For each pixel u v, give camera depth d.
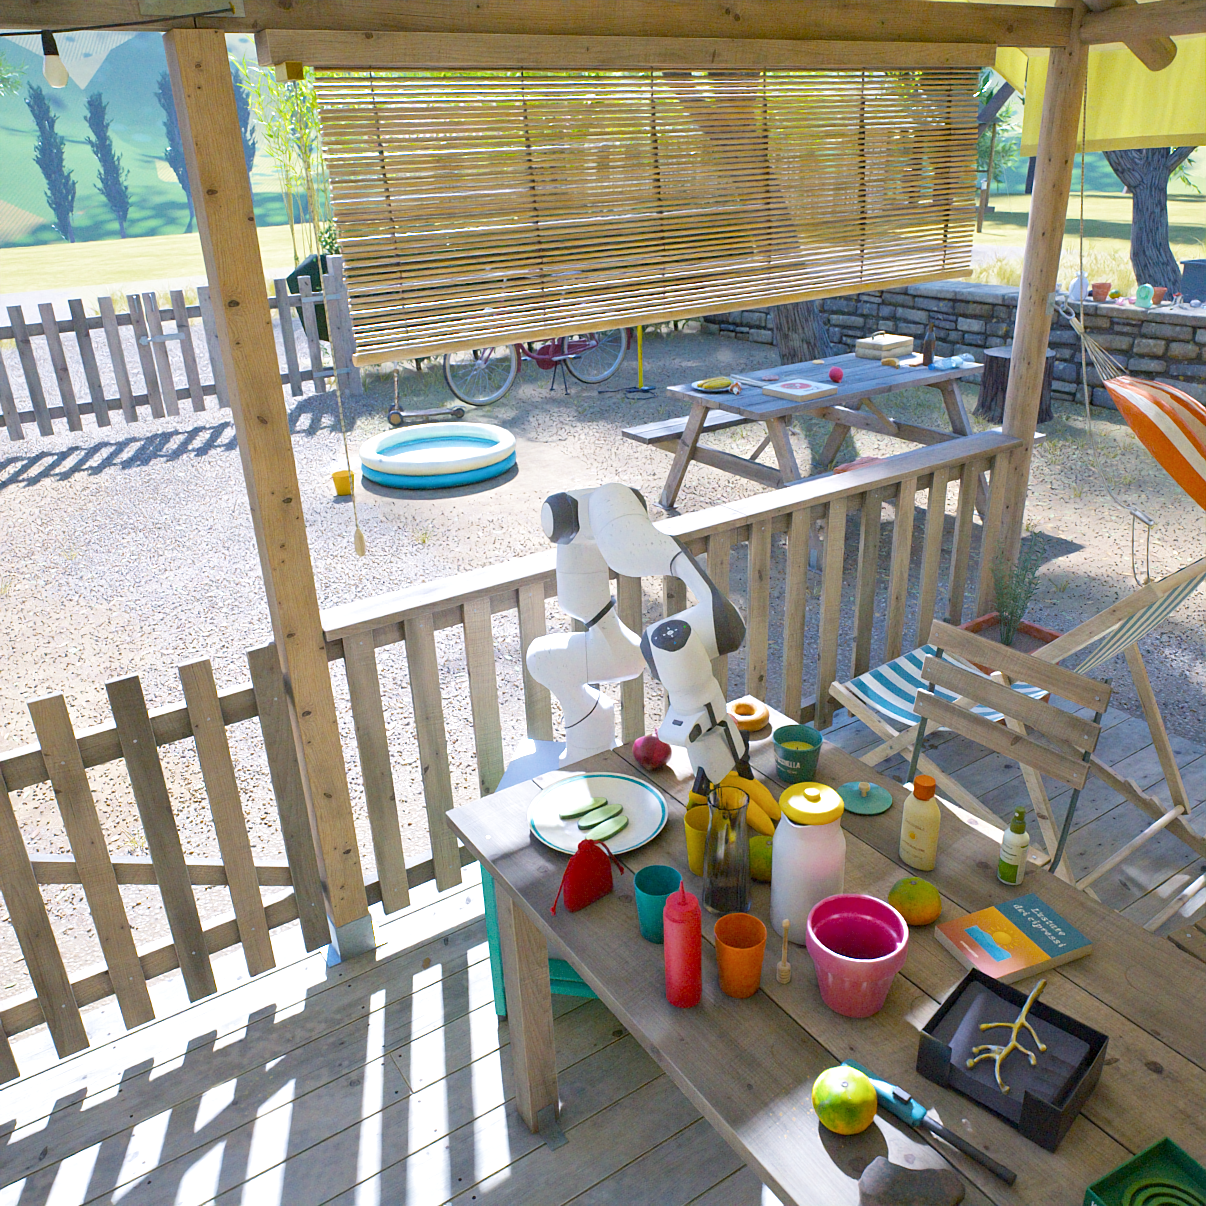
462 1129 2.183
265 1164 2.124
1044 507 5.609
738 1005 1.484
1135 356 7.255
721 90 2.466
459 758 3.518
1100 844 2.965
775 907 1.598
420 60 2.022
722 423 5.814
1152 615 2.546
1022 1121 1.263
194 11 1.810
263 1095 2.281
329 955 2.668
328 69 1.974
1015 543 3.698
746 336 10.596
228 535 5.708
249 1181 2.096
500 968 2.376
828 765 2.041
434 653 2.509
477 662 2.588
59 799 2.125
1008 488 3.616
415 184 2.114
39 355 11.460
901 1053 1.396
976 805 2.817
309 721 2.374
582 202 2.334
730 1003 1.488
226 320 1.993
